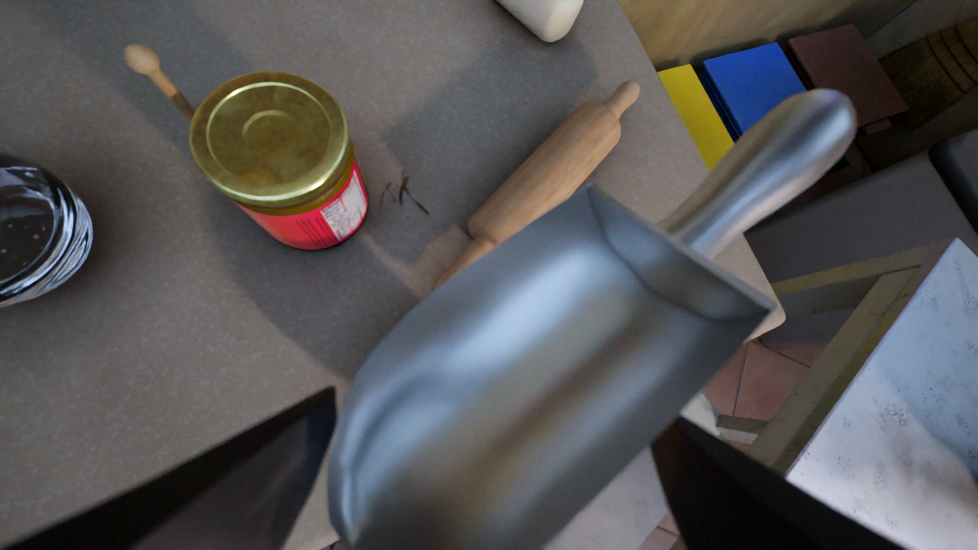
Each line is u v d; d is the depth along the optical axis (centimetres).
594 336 11.0
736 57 104.2
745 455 7.2
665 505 78.3
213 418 23.9
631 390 9.4
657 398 8.6
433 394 10.3
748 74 103.4
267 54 30.4
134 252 25.4
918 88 127.4
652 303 11.1
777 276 113.2
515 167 31.5
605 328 11.0
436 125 31.3
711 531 7.1
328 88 30.6
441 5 34.3
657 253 10.1
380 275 27.6
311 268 27.0
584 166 28.4
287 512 7.6
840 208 92.5
